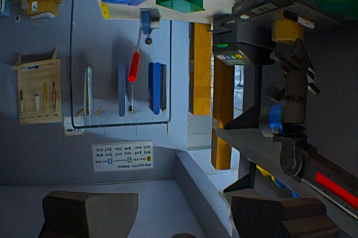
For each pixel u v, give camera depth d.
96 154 2.873
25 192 2.489
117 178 3.031
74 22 2.470
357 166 0.539
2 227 1.713
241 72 2.325
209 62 1.062
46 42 2.403
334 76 0.627
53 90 2.541
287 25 0.562
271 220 0.102
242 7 0.592
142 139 3.027
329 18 0.445
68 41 2.497
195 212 2.336
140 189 2.916
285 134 0.464
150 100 2.642
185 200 2.659
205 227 2.038
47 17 2.079
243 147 0.848
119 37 2.684
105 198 0.113
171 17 0.890
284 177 0.604
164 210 2.479
